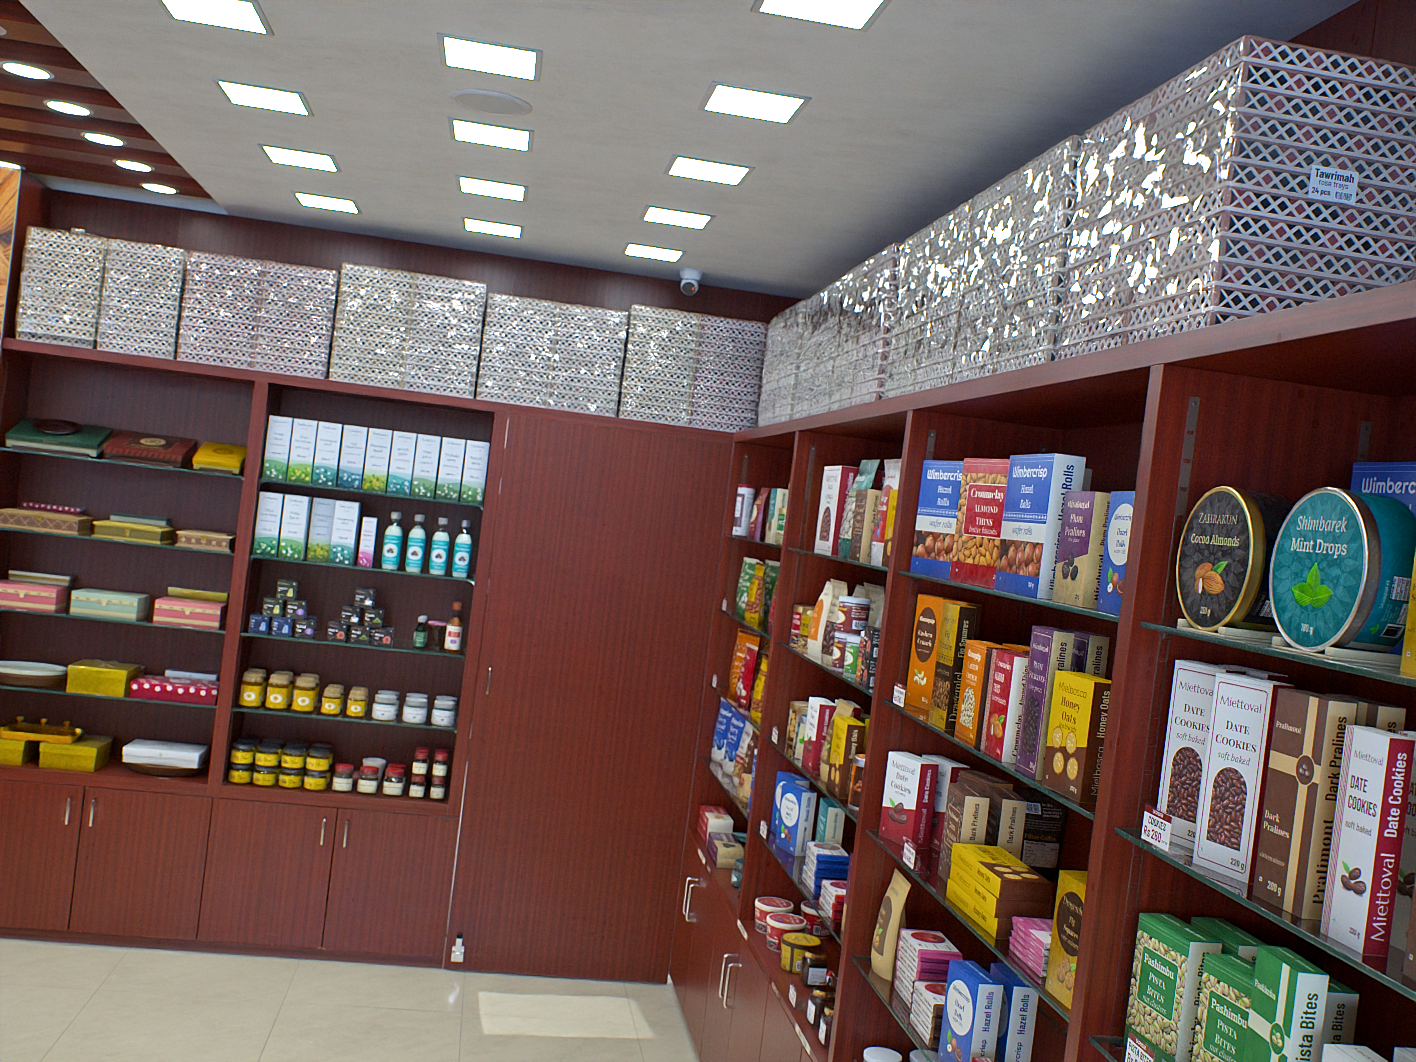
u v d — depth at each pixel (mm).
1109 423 2918
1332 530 1590
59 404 5488
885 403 3381
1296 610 1640
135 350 5497
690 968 5095
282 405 5615
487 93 3378
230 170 4696
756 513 5070
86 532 5351
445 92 3434
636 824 5531
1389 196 1959
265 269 5278
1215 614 1804
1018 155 3378
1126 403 2513
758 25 2702
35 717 5509
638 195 4323
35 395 5473
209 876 5291
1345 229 1945
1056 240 2494
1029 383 2462
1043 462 2451
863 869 3165
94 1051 4347
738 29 2738
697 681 5551
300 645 5653
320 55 3251
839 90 3043
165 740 5586
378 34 3042
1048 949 2222
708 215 4478
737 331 5554
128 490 5536
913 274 3405
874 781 3163
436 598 5729
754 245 4895
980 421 3175
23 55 3623
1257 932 2012
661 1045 4949
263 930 5326
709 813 5355
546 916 5488
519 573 5432
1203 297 2021
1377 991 1909
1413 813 1485
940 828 3039
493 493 5407
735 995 4276
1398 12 2145
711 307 5876
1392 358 1690
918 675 3095
